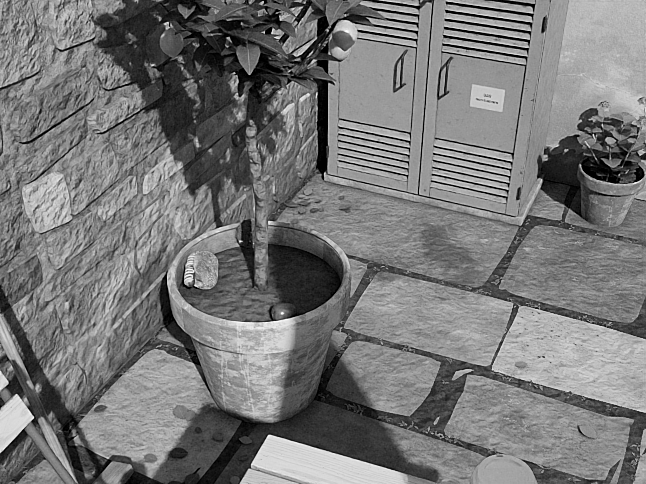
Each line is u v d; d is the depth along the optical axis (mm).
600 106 3269
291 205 3416
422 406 2483
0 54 1857
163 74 2452
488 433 2395
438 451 2337
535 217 3359
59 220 2171
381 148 3381
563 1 3078
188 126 2655
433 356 2667
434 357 2663
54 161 2103
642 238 3234
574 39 3268
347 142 3451
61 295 2270
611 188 3160
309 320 2158
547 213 3383
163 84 2475
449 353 2678
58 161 2131
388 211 3390
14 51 1893
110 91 2256
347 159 3481
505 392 2533
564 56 3317
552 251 3158
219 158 2885
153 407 2474
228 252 2506
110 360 2547
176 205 2701
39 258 2152
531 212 3389
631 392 2534
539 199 3474
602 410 2473
